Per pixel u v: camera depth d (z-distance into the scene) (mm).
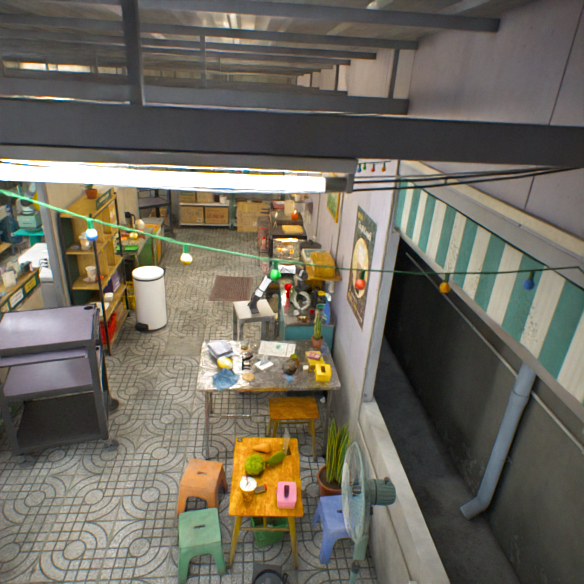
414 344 4529
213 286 6472
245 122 859
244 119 856
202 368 3404
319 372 3318
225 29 2120
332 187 933
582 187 1134
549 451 2538
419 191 2211
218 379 3261
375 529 2812
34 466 3404
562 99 1209
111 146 858
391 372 4769
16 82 2146
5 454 3494
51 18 2047
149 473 3400
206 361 3490
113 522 3017
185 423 3908
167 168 8539
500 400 3022
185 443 3696
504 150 922
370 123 878
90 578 2677
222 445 3697
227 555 2850
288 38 2157
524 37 1376
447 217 1913
